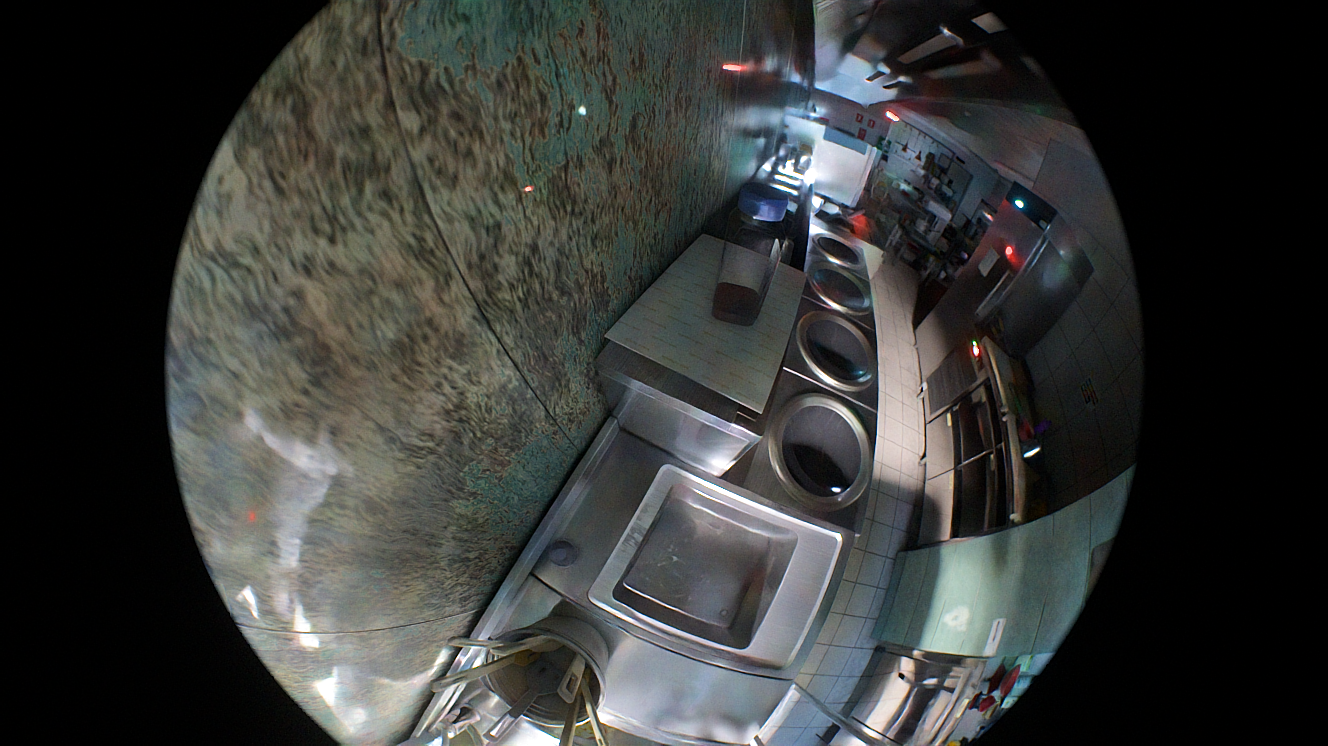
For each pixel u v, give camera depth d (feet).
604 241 1.133
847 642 2.575
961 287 4.052
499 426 0.978
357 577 0.366
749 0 0.762
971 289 3.629
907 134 10.152
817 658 2.512
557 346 1.156
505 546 1.293
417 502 0.645
